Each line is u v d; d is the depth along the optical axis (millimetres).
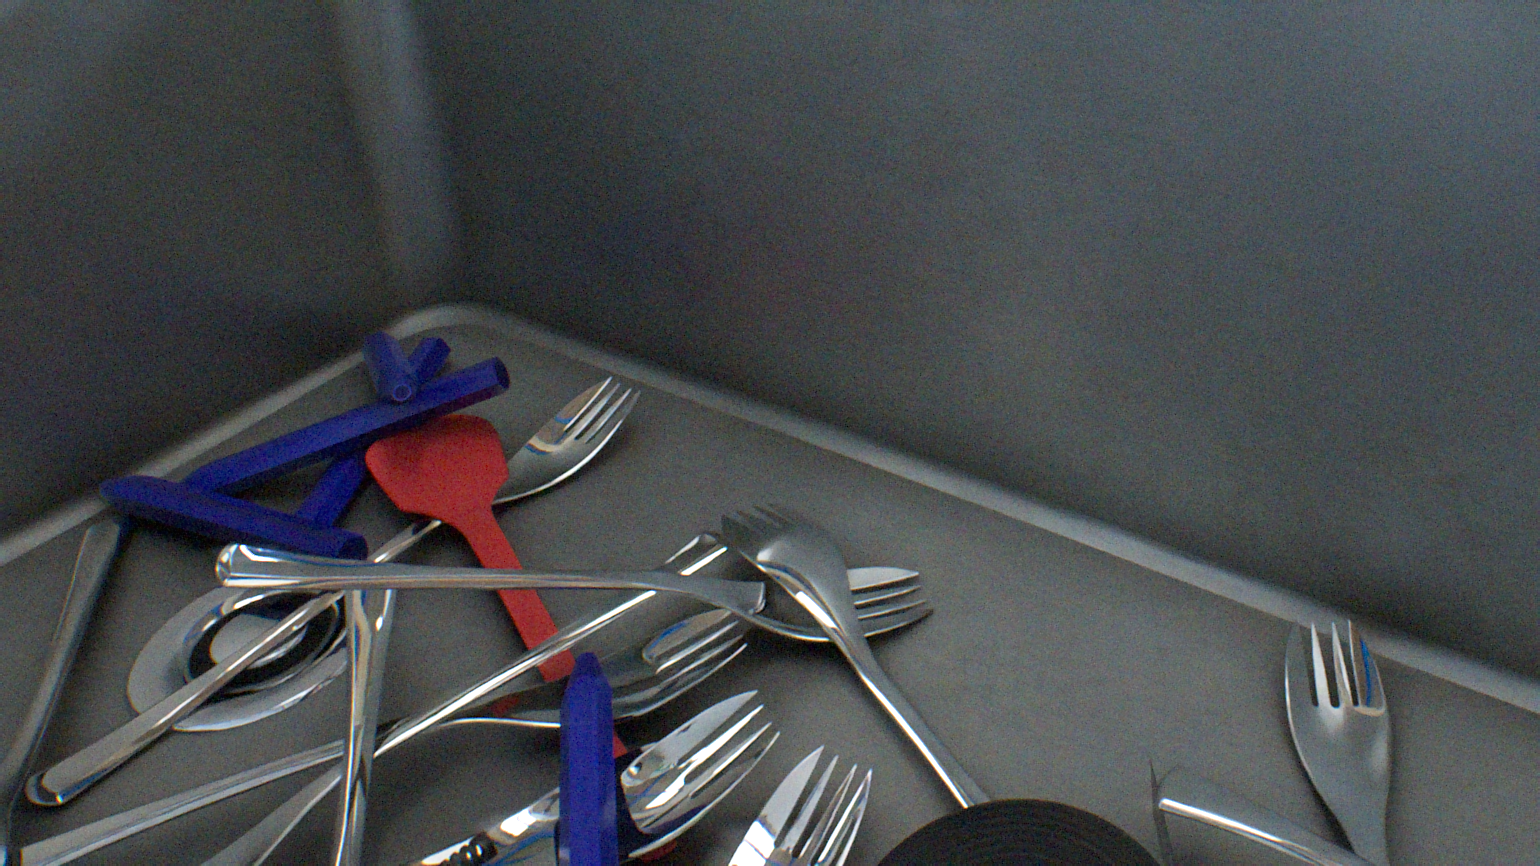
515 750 378
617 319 541
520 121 530
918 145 438
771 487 478
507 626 420
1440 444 382
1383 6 348
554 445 495
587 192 524
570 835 326
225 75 492
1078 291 426
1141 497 441
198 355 498
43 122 443
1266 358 400
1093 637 414
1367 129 362
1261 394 405
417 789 367
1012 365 449
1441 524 391
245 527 435
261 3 500
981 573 439
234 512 440
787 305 492
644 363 541
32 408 454
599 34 492
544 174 533
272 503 473
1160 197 400
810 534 433
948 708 391
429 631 419
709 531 421
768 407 514
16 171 439
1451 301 366
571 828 327
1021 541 452
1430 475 387
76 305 460
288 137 517
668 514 466
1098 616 422
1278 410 404
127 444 481
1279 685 398
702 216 498
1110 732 383
